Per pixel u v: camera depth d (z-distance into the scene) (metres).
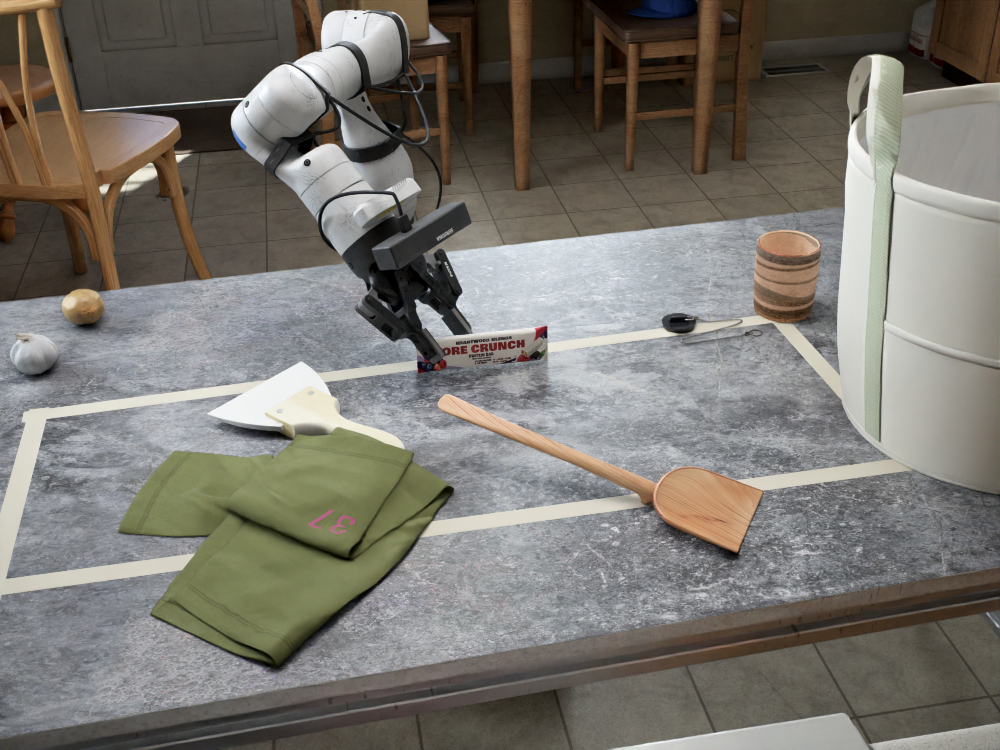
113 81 4.490
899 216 1.023
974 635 2.002
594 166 3.921
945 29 4.468
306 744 1.835
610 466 1.101
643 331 1.384
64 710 0.898
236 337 1.398
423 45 3.554
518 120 3.629
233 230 3.545
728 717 1.860
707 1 3.533
